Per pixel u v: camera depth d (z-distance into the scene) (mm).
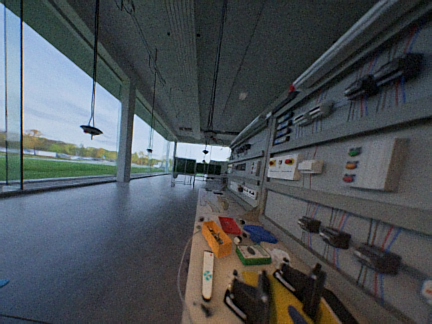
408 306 281
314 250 511
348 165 396
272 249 601
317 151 550
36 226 1425
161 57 4170
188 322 282
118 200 2672
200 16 2941
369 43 377
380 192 345
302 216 538
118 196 2973
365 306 323
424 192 278
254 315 258
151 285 873
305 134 598
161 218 1994
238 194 1578
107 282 862
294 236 618
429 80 288
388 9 315
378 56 382
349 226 406
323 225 488
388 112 321
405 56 300
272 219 818
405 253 293
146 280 907
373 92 372
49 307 687
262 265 487
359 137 406
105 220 1735
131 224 1700
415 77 308
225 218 908
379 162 330
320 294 302
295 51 3515
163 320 683
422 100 272
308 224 500
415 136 298
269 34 3163
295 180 658
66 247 1149
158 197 3269
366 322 321
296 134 689
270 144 910
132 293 807
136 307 731
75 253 1089
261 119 983
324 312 333
